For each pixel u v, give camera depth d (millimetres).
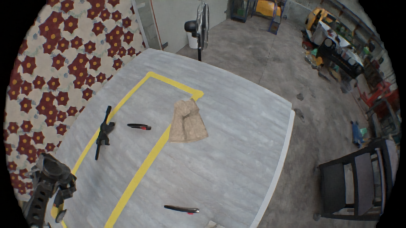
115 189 447
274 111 616
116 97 673
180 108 589
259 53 2250
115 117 609
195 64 777
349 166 1161
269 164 497
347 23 2084
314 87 1881
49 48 250
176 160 513
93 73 607
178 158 516
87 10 319
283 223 984
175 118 593
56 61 329
